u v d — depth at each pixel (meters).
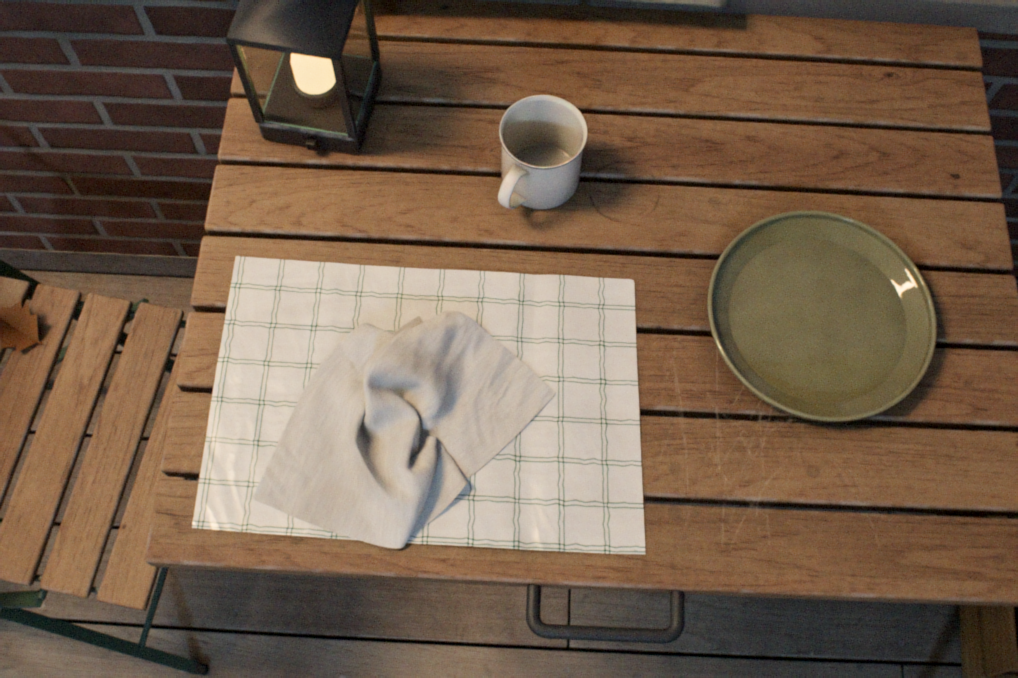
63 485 1.192
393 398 0.922
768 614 1.604
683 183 1.050
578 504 0.910
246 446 0.927
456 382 0.944
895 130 1.072
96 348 1.259
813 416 0.924
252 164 1.053
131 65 1.293
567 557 0.894
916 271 0.982
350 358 0.958
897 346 0.970
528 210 1.027
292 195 1.029
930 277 1.005
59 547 1.163
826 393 0.950
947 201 1.039
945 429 0.968
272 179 1.036
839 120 1.076
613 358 0.965
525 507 0.909
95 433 1.216
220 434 0.930
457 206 1.027
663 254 1.019
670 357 0.968
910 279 0.988
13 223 1.673
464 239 1.014
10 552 1.159
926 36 1.120
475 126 1.064
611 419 0.943
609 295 0.990
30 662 1.556
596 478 0.920
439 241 1.016
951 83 1.096
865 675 1.570
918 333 0.969
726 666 1.572
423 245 1.024
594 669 1.568
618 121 1.069
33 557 1.158
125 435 1.216
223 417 0.936
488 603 1.604
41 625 1.340
